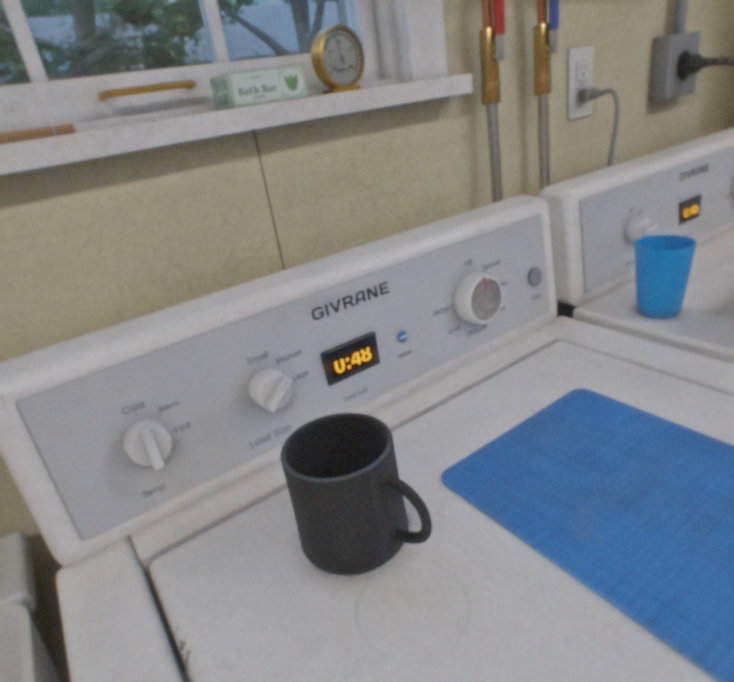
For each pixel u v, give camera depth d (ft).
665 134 3.752
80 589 1.390
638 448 1.556
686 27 3.546
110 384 1.448
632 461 1.510
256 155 2.118
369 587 1.261
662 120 3.683
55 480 1.414
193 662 1.150
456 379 2.108
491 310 2.111
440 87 2.360
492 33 2.452
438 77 2.450
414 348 2.031
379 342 1.934
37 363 1.390
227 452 1.679
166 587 1.349
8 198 1.692
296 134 2.190
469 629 1.126
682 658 1.008
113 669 1.165
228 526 1.521
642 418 1.683
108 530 1.525
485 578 1.237
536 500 1.428
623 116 3.417
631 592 1.139
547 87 2.751
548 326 2.421
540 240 2.321
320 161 2.286
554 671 1.021
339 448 1.456
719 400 1.723
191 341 1.552
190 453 1.611
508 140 2.889
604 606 1.128
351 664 1.093
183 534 1.527
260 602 1.266
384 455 1.227
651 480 1.431
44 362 1.392
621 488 1.421
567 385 1.938
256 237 2.214
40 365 1.381
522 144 2.959
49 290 1.829
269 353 1.699
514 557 1.279
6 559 1.748
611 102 3.308
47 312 1.844
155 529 1.562
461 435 1.757
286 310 1.705
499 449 1.648
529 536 1.320
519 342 2.318
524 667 1.036
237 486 1.692
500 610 1.156
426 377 2.106
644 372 1.941
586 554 1.246
